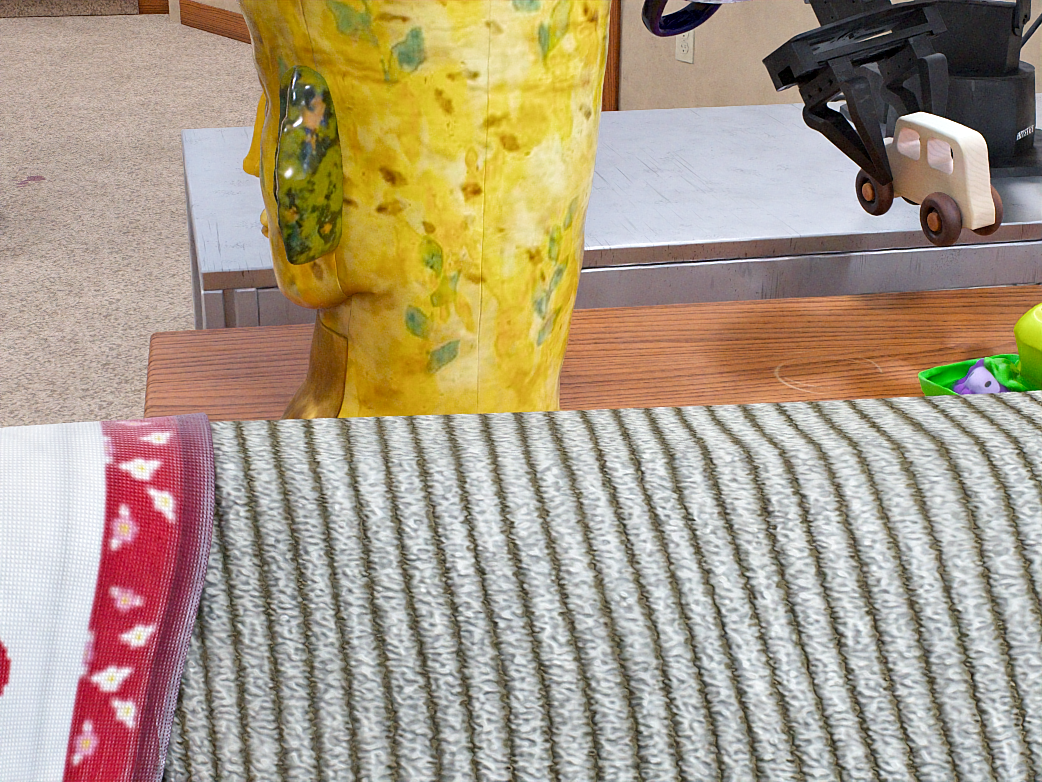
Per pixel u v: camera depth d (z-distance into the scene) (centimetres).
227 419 102.0
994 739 52.6
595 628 53.2
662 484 56.5
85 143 483.5
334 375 92.1
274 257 91.2
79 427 56.0
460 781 52.7
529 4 81.1
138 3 701.2
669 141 162.4
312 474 56.3
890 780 52.1
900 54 121.6
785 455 57.4
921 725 52.6
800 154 157.7
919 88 153.2
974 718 52.7
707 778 52.1
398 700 53.5
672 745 52.3
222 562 55.5
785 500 55.7
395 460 56.7
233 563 55.4
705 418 60.5
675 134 165.3
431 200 84.2
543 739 52.6
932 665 53.1
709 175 150.0
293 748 53.9
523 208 85.9
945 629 53.4
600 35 86.1
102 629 53.3
